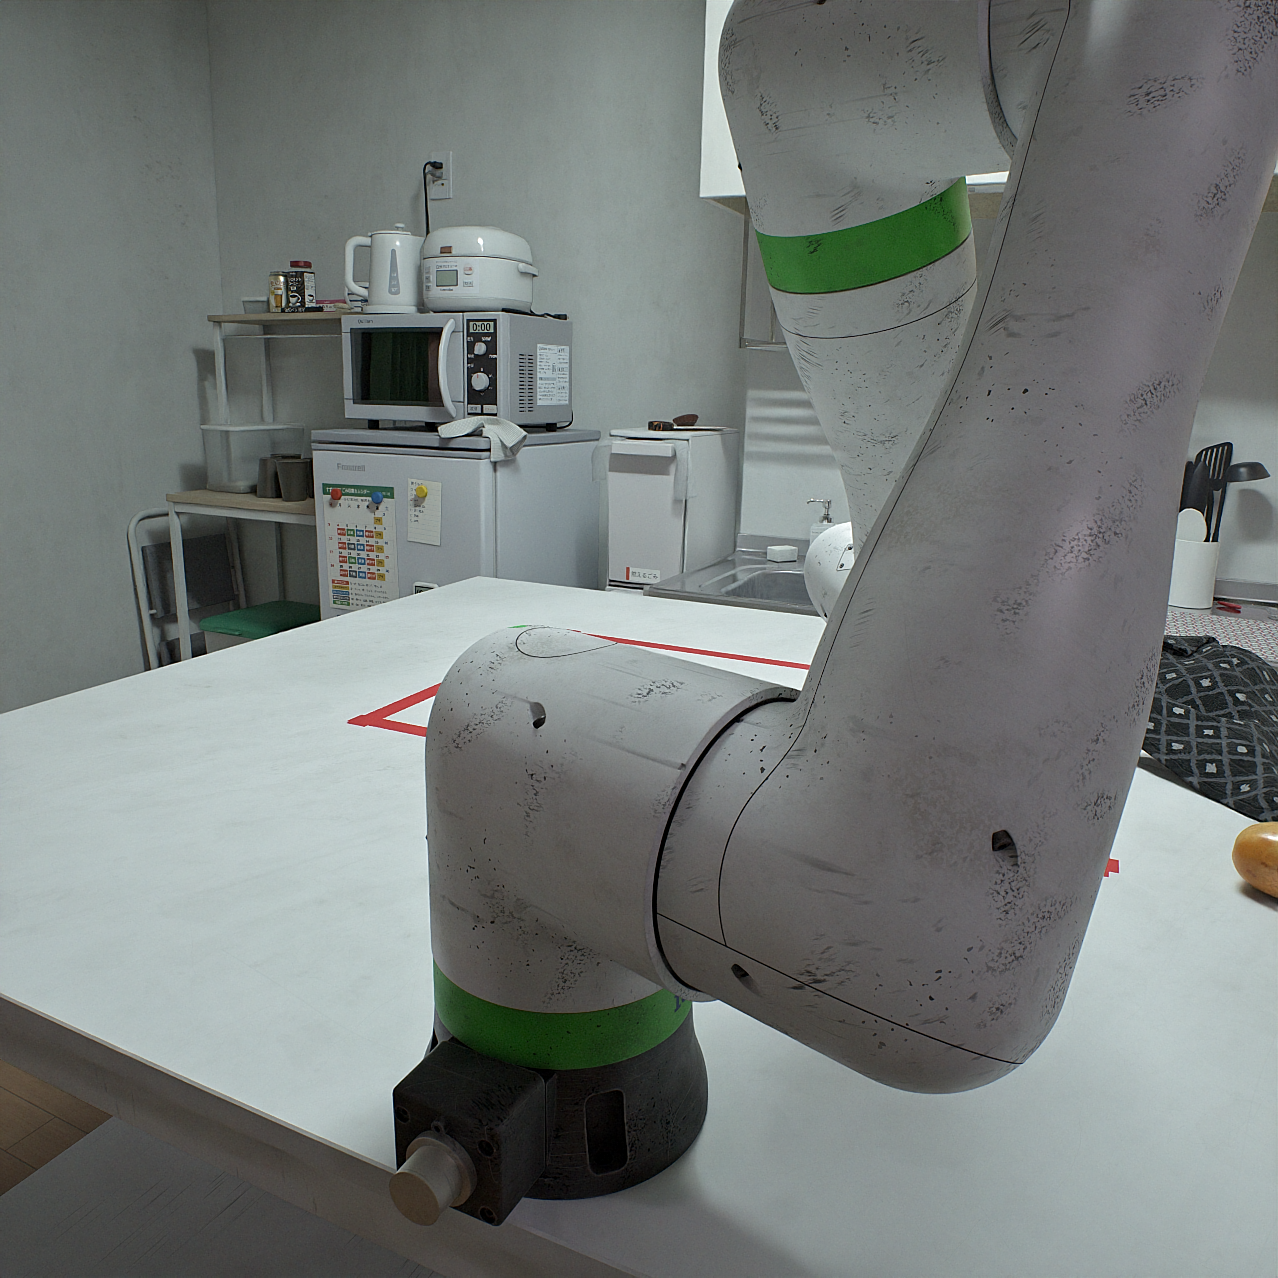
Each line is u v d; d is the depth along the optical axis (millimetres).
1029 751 319
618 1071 465
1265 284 1845
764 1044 580
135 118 2757
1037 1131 512
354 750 1025
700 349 2481
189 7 2858
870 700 340
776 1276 424
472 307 2234
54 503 2702
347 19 2712
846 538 867
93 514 2815
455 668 477
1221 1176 481
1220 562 1979
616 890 379
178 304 2977
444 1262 492
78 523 2776
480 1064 453
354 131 2779
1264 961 671
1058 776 320
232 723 1094
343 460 2289
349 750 1024
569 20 2442
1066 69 394
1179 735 1015
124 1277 1056
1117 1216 457
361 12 2688
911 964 313
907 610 344
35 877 746
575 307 2602
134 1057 553
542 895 416
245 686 1226
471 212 2674
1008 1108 529
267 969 640
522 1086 439
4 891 724
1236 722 1016
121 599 2936
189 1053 557
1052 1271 427
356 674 1287
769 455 2340
